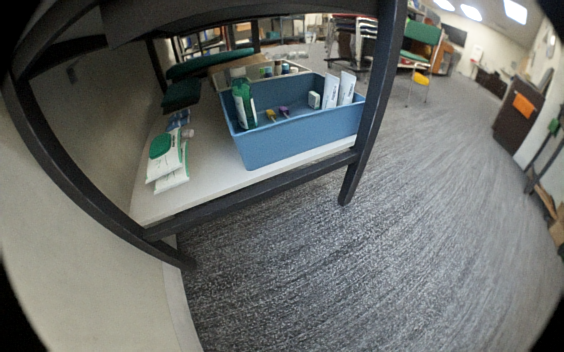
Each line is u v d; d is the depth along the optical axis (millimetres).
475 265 384
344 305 414
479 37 2627
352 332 350
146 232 294
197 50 1485
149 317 228
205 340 330
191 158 426
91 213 171
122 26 90
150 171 302
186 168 371
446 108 1348
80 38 106
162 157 318
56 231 95
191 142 476
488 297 262
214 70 752
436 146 899
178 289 418
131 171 429
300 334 362
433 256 469
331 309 410
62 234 108
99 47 187
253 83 483
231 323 382
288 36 3660
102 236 218
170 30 261
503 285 252
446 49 1967
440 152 859
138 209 314
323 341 341
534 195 466
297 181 396
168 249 374
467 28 2887
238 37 3679
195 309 400
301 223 620
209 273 492
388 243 538
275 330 372
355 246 546
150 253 318
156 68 693
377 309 388
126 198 363
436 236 520
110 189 299
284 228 609
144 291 269
